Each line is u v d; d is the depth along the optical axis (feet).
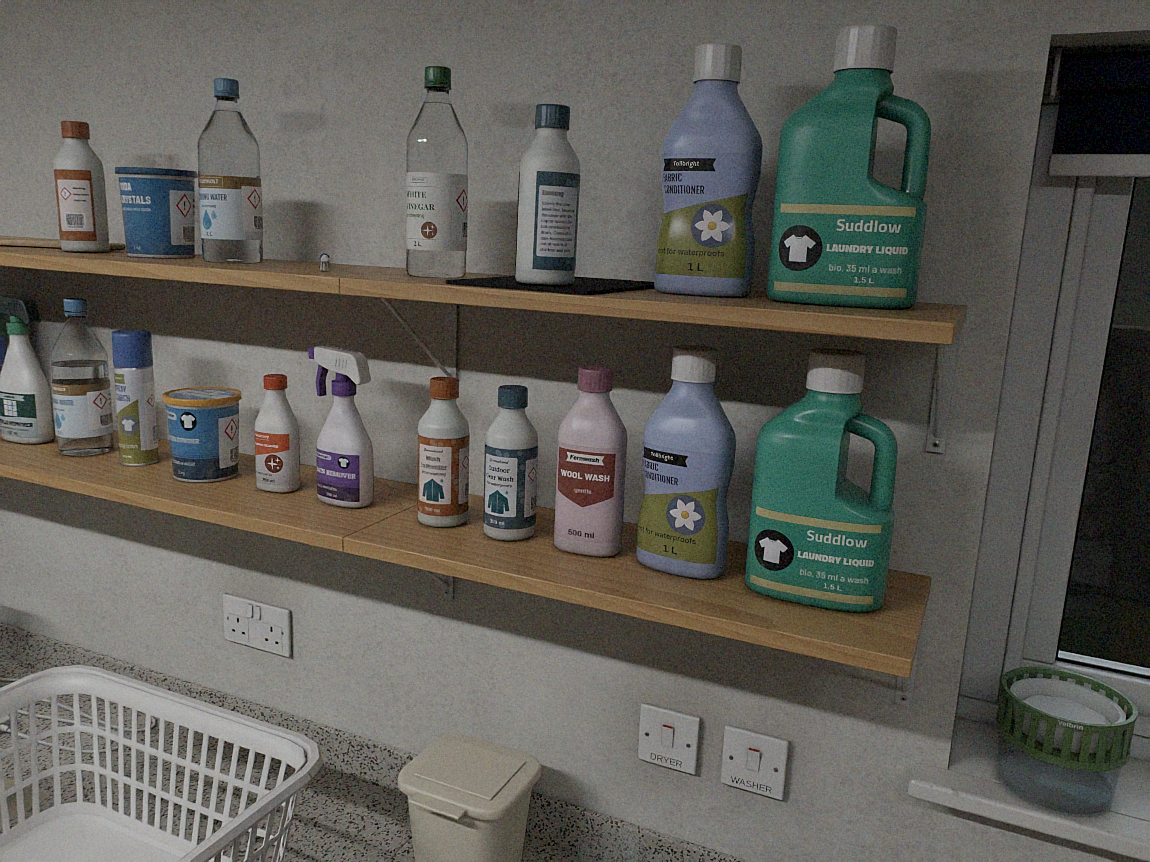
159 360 5.220
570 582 3.416
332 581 4.965
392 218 4.398
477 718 4.713
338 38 4.348
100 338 5.391
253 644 5.254
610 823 4.419
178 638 5.565
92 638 5.910
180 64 4.778
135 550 5.589
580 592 3.366
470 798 4.018
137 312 5.226
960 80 3.290
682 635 4.140
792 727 3.995
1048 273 3.684
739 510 3.922
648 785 4.353
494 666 4.610
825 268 3.070
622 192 3.893
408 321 4.463
